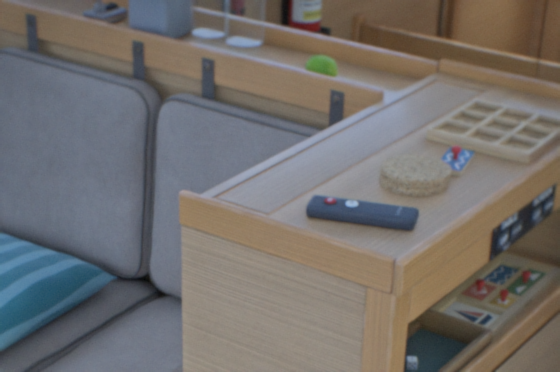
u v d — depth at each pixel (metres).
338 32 3.471
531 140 1.960
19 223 2.681
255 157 2.259
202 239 1.784
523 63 3.269
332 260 1.649
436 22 3.912
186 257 1.817
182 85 2.426
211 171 2.326
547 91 2.175
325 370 1.745
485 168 1.905
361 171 1.890
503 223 1.824
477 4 4.055
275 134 2.231
